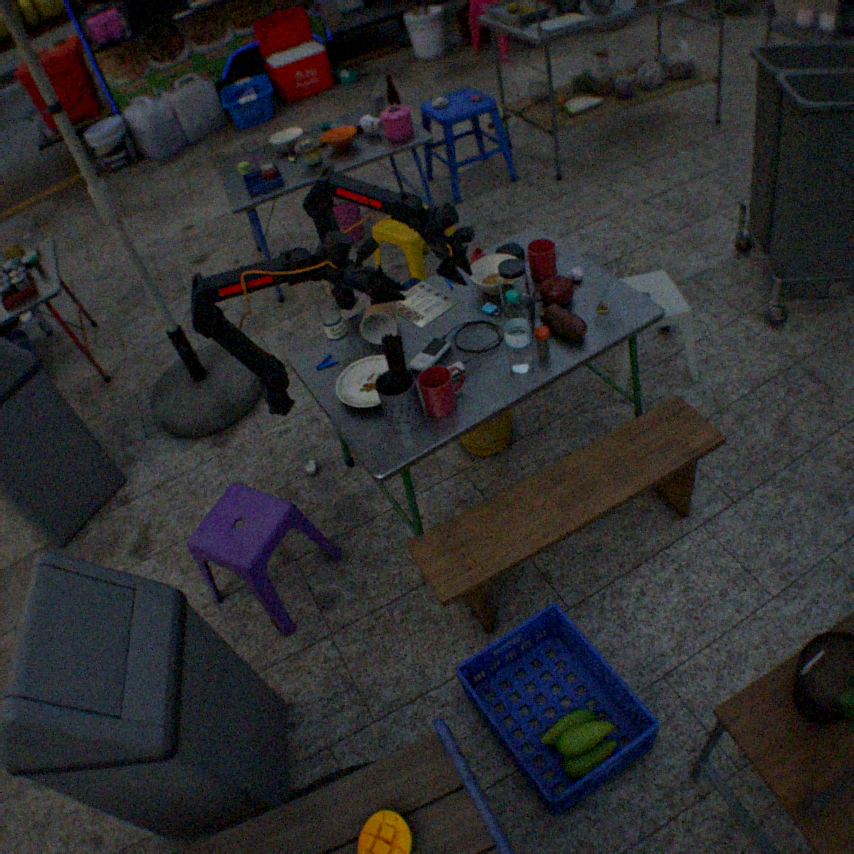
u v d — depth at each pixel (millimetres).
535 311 1873
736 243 2675
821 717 1038
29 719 975
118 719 1070
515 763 1540
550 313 1779
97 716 1049
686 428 1782
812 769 1031
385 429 1680
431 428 1653
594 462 1767
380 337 1914
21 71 4269
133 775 1179
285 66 4692
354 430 1697
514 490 1757
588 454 1788
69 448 2225
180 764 1157
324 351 1929
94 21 3985
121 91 4605
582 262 1987
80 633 1124
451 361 1799
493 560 1631
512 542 1655
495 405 1664
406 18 4833
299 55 4697
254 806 1411
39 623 1084
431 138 2784
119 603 1212
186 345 2497
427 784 1193
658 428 1800
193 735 1212
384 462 1609
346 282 1568
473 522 1716
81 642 1115
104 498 2412
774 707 1119
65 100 4555
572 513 1676
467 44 5118
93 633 1140
